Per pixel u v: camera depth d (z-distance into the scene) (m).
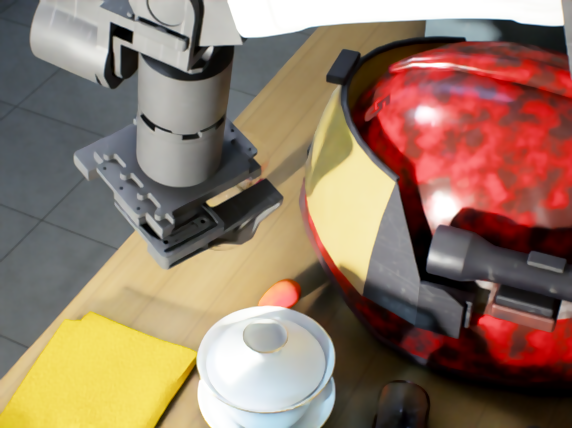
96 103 2.612
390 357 0.864
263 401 0.755
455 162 0.761
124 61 0.660
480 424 0.815
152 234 0.710
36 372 0.847
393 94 0.805
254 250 0.955
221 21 0.583
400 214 0.769
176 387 0.836
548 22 0.504
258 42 2.801
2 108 2.600
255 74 2.696
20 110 2.593
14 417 0.811
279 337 0.771
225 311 0.902
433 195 0.772
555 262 0.720
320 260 0.887
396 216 0.772
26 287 2.160
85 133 2.526
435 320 0.787
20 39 2.820
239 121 1.093
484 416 0.821
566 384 0.828
